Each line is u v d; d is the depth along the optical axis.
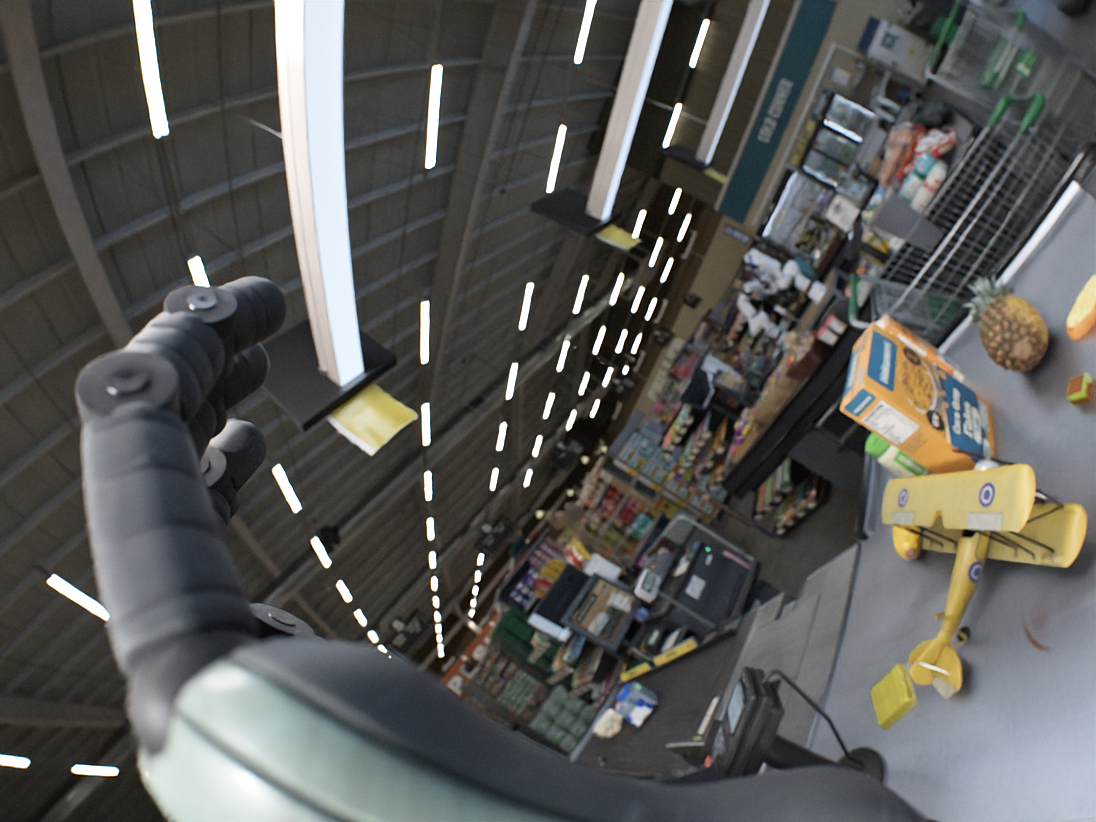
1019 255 0.703
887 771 0.401
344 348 1.531
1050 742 0.223
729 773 0.443
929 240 1.508
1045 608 0.331
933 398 0.628
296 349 1.695
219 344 0.088
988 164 1.200
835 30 7.300
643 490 7.284
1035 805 0.192
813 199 9.661
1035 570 0.377
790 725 0.668
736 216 11.102
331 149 1.047
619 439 7.339
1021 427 0.534
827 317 2.106
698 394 3.562
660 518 6.736
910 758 0.383
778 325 4.779
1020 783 0.223
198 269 3.115
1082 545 0.320
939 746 0.355
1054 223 0.603
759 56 8.585
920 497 0.530
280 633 0.106
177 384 0.069
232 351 0.098
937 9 4.372
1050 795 0.185
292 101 0.916
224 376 0.098
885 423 0.630
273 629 0.105
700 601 1.880
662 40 9.506
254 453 0.131
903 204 1.498
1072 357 0.461
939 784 0.314
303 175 1.051
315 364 1.666
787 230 10.097
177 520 0.051
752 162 10.087
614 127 2.535
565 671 2.259
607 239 2.920
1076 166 0.523
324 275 1.276
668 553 2.267
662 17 2.041
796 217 10.142
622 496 7.845
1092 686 0.216
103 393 0.058
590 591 2.175
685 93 10.036
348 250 1.307
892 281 1.719
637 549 6.316
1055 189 0.582
